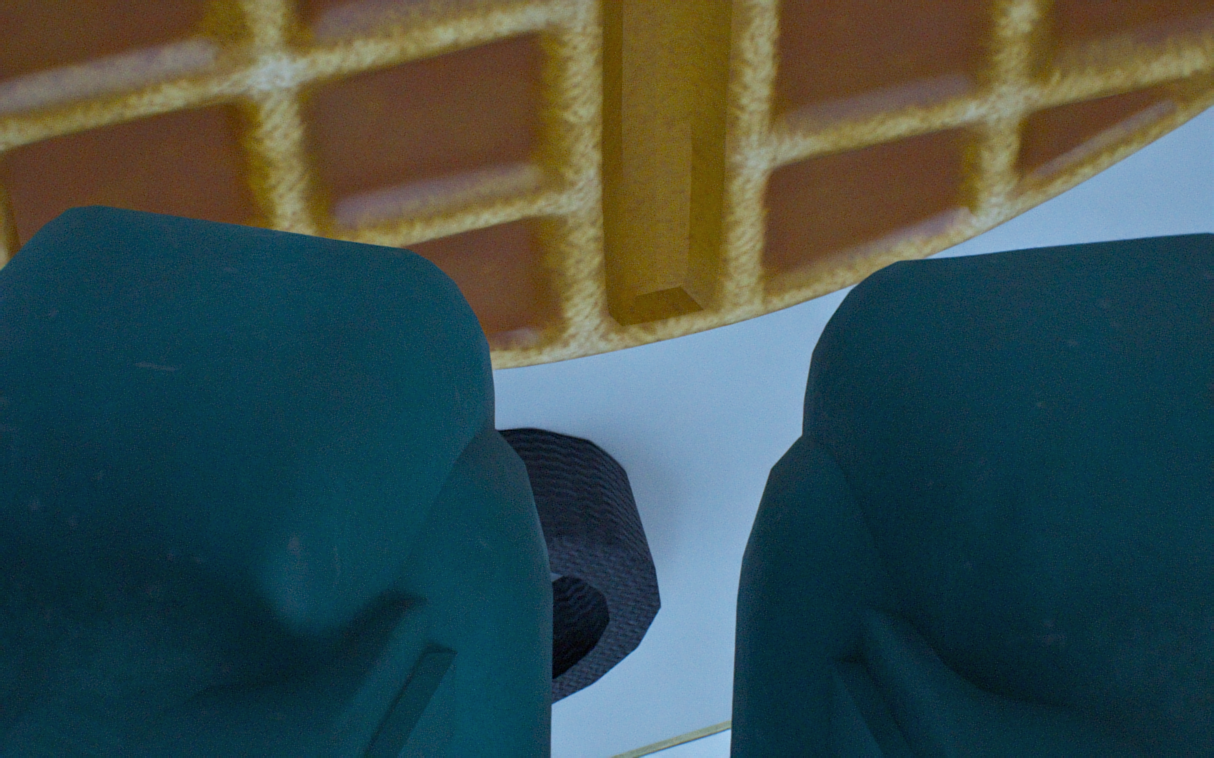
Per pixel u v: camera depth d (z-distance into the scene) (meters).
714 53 0.279
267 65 0.261
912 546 0.091
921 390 0.091
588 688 0.459
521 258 0.296
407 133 0.276
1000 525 0.087
